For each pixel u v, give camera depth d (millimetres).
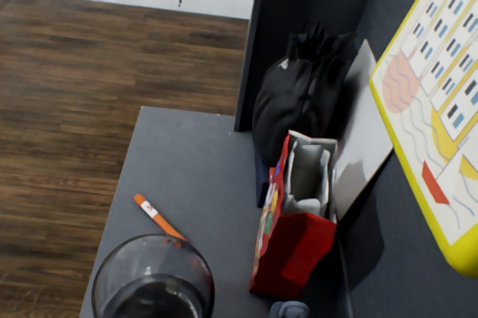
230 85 2247
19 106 1932
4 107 1915
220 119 1348
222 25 2705
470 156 244
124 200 1076
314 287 966
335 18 1056
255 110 1059
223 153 1240
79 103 1997
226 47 2517
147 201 1083
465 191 246
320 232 727
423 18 341
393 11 851
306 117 921
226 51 2485
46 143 1788
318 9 1039
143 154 1198
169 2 2738
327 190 759
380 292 777
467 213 242
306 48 1052
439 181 268
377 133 847
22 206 1547
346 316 906
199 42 2521
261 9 1046
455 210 251
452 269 560
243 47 2541
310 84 855
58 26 2466
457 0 294
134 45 2413
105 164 1745
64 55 2262
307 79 906
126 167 1156
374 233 836
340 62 875
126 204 1068
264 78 1042
